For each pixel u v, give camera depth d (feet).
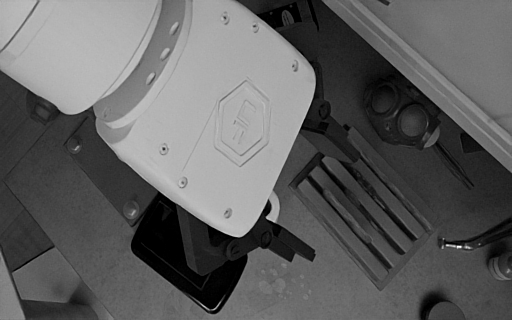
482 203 2.392
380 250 2.313
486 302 2.315
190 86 0.914
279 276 2.440
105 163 2.591
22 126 5.800
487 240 2.326
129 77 0.930
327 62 2.598
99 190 2.618
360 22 1.494
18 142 5.771
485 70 1.421
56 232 2.605
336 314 2.380
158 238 2.437
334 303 2.389
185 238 1.085
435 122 2.249
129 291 2.509
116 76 0.807
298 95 1.038
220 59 0.934
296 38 1.103
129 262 2.534
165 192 0.981
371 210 2.348
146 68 0.895
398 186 2.353
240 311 2.432
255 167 1.015
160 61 0.868
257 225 1.109
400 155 2.474
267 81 0.994
